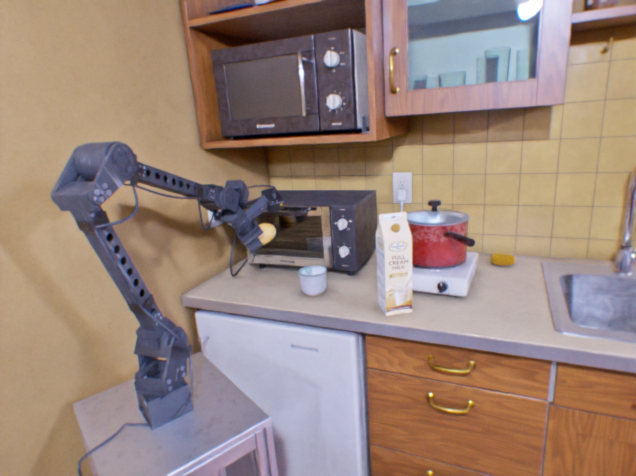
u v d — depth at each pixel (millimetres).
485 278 1277
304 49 1155
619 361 852
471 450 1095
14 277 861
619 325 1242
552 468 1018
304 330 1165
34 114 880
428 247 1186
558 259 1390
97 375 1053
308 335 1161
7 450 866
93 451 798
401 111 1162
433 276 1165
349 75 1126
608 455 962
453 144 1435
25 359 889
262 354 1251
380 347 1116
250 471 1430
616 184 1279
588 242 1355
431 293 1199
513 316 1034
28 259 884
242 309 1225
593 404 935
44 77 895
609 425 934
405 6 1086
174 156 1257
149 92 1157
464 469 1121
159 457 772
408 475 1203
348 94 1142
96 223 685
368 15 1041
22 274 875
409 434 1160
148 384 845
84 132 986
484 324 1006
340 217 1297
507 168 1388
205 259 1414
